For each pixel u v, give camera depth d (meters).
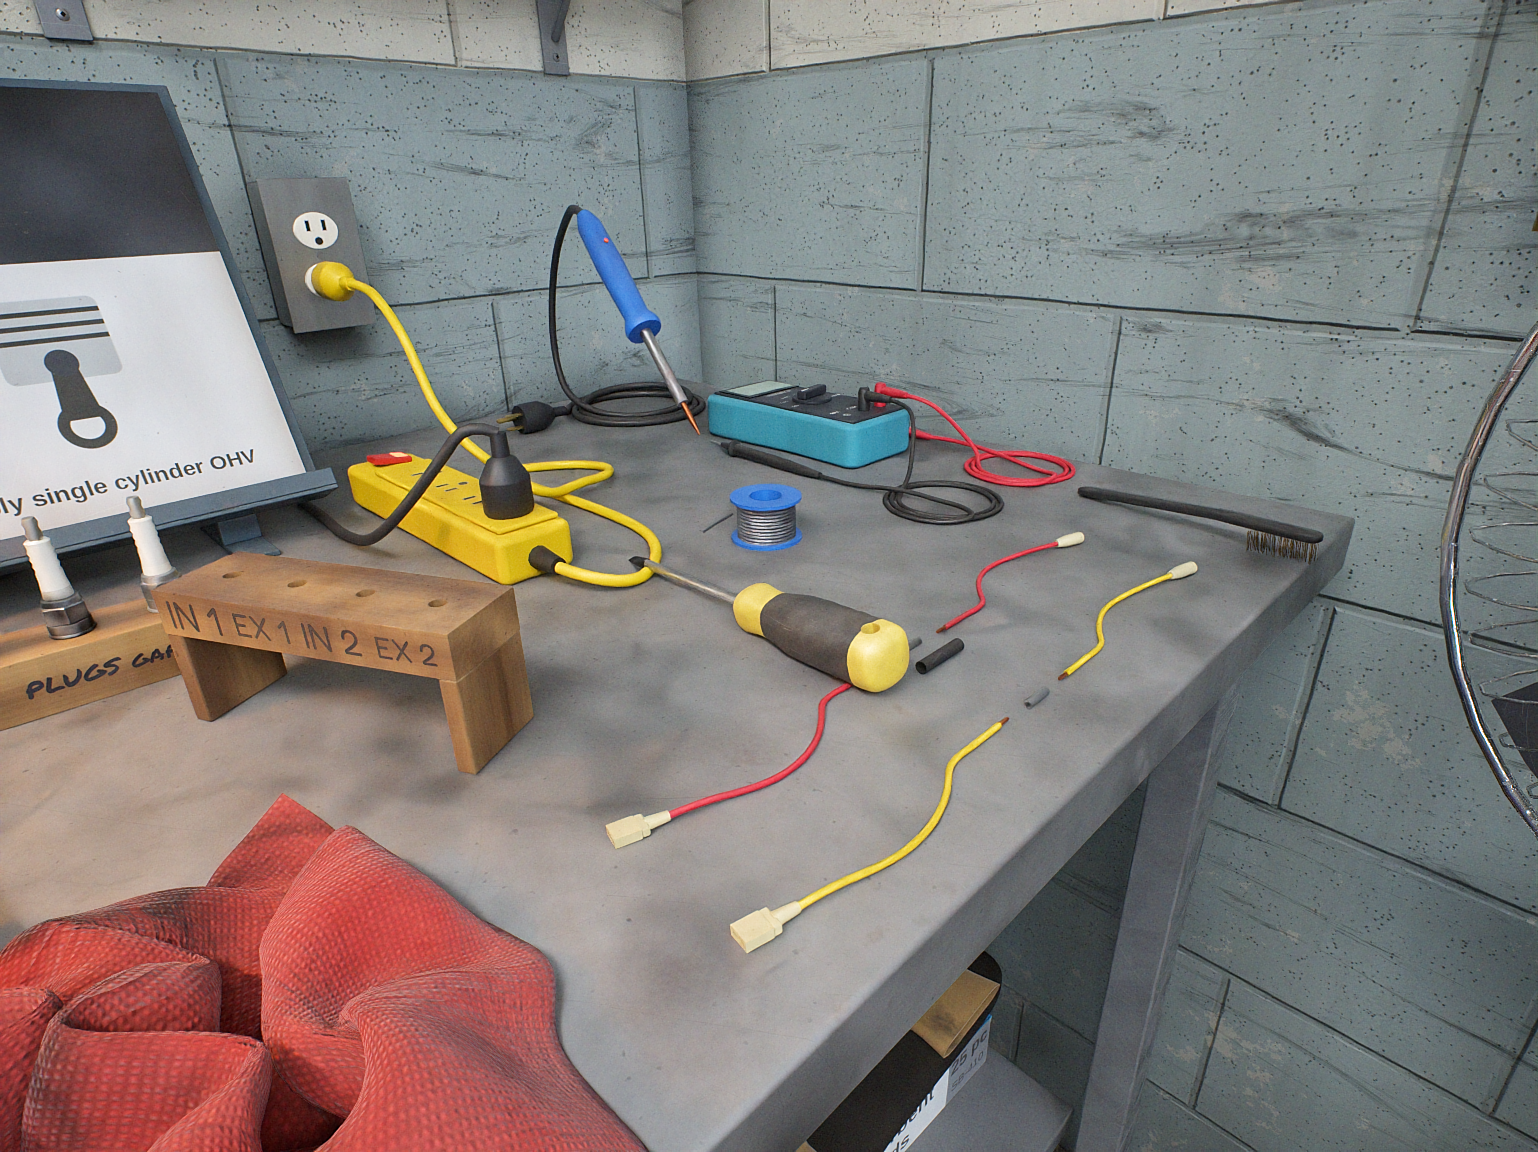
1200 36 0.620
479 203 0.854
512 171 0.868
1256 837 0.782
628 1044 0.245
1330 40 0.570
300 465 0.606
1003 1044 1.115
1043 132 0.719
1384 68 0.556
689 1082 0.234
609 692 0.414
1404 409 0.605
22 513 0.508
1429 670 0.644
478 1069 0.198
